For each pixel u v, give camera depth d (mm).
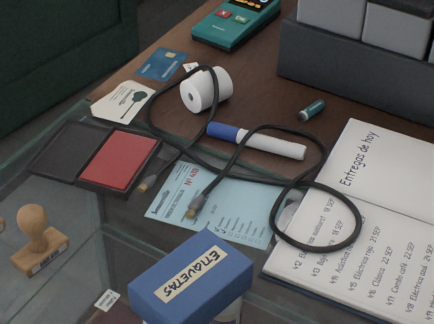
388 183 787
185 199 772
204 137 861
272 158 831
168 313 602
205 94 874
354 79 900
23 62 2273
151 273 637
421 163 816
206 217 750
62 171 802
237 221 746
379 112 909
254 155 835
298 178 775
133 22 2646
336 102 925
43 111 2445
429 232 722
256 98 928
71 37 2415
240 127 878
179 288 624
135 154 811
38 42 2290
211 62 998
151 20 3007
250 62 1000
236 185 791
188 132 868
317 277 673
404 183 787
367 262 689
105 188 765
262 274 686
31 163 809
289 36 915
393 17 821
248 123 885
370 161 817
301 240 712
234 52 1021
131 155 810
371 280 670
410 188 781
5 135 2335
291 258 692
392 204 759
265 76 971
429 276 674
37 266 677
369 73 881
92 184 769
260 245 719
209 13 1116
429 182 789
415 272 678
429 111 866
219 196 776
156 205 764
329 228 725
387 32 839
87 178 777
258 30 1062
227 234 731
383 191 776
